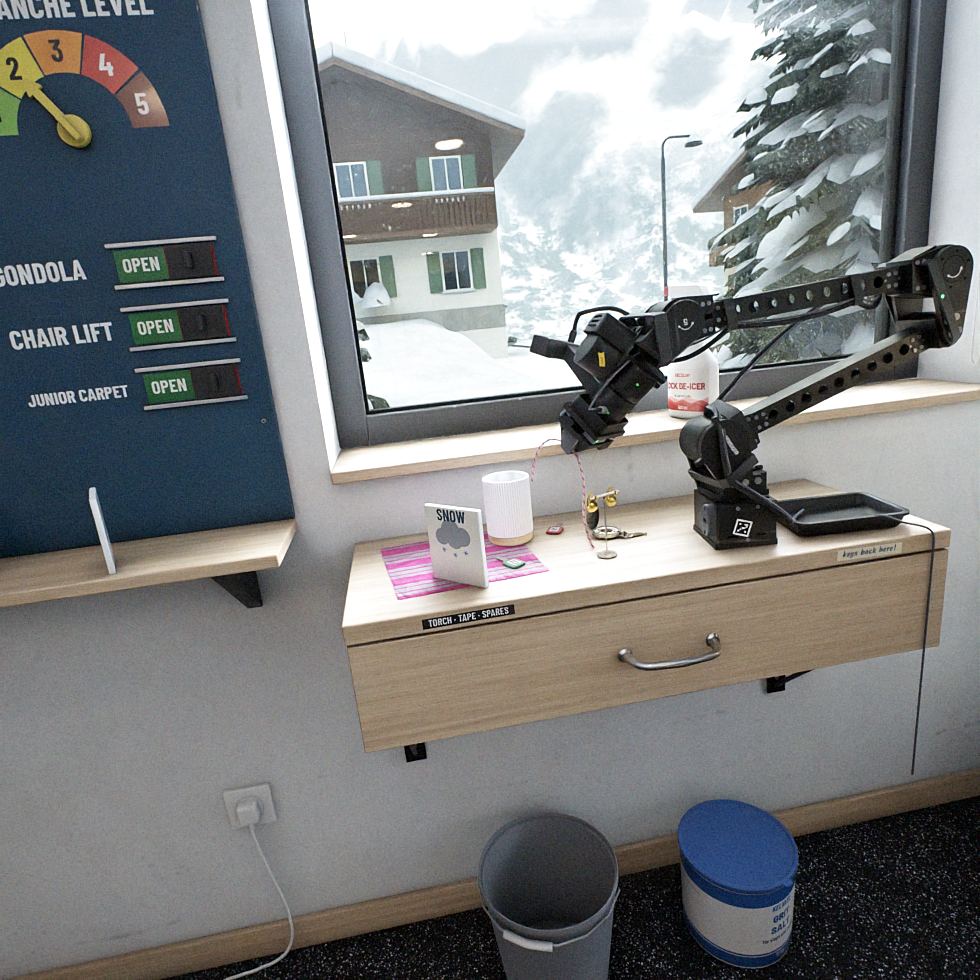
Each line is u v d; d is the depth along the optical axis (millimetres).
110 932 1196
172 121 883
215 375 963
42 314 915
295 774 1177
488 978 1164
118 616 1052
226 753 1144
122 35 850
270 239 950
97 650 1060
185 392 972
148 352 950
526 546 977
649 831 1347
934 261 840
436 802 1242
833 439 1187
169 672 1090
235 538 972
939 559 890
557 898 1254
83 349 935
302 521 1063
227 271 941
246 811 1142
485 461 1068
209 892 1209
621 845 1341
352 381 1213
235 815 1168
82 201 889
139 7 845
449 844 1272
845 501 998
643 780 1311
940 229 1302
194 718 1118
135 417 970
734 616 858
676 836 1349
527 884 1241
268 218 943
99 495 989
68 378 941
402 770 1212
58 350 930
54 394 943
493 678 822
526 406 1280
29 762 1089
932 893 1240
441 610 789
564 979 1039
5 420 942
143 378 958
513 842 1218
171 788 1144
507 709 836
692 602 842
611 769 1291
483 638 805
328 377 1207
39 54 840
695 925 1182
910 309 936
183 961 1222
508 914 1211
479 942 1234
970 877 1265
